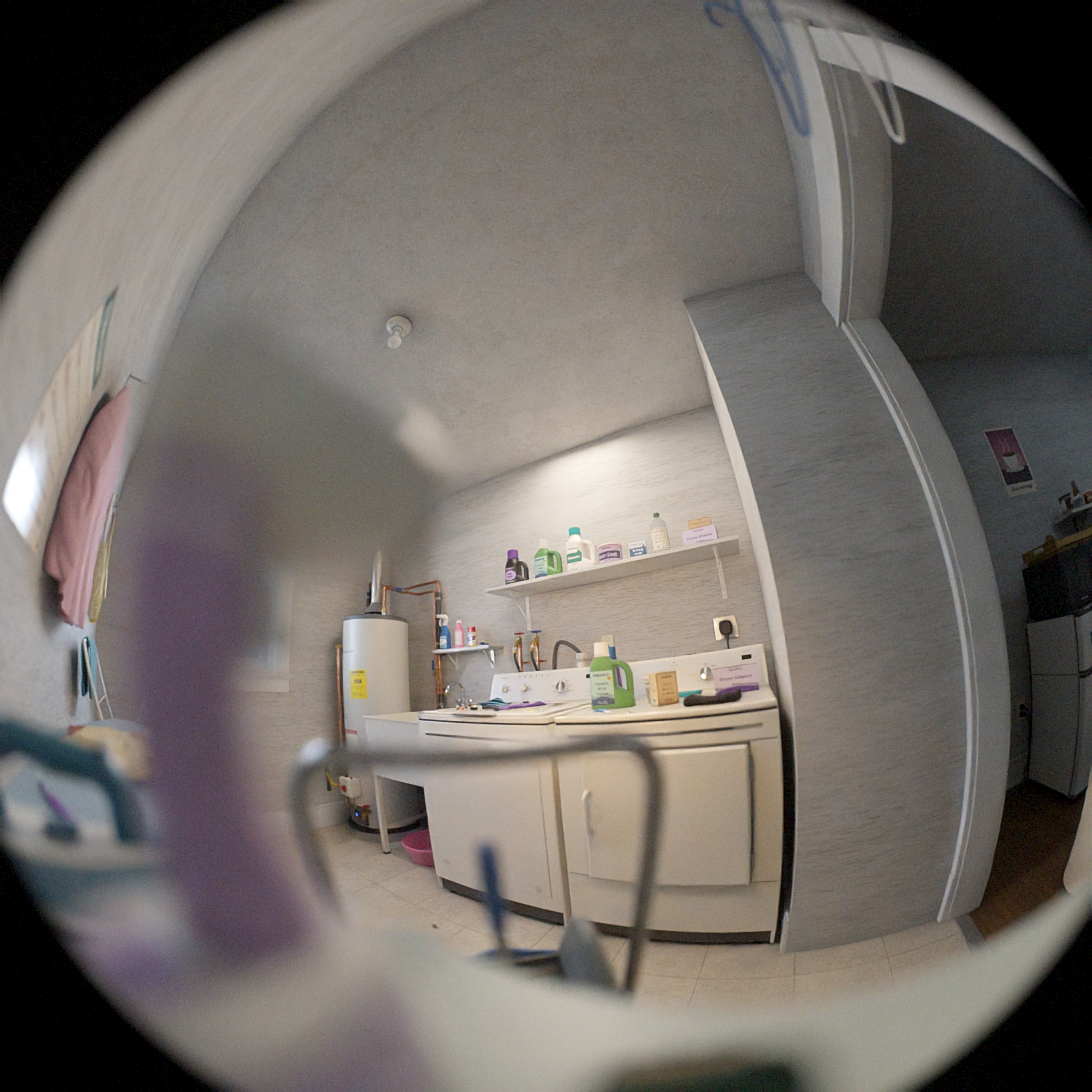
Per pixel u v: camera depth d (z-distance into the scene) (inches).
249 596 3.43
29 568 6.71
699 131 23.41
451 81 15.81
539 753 10.72
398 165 25.98
